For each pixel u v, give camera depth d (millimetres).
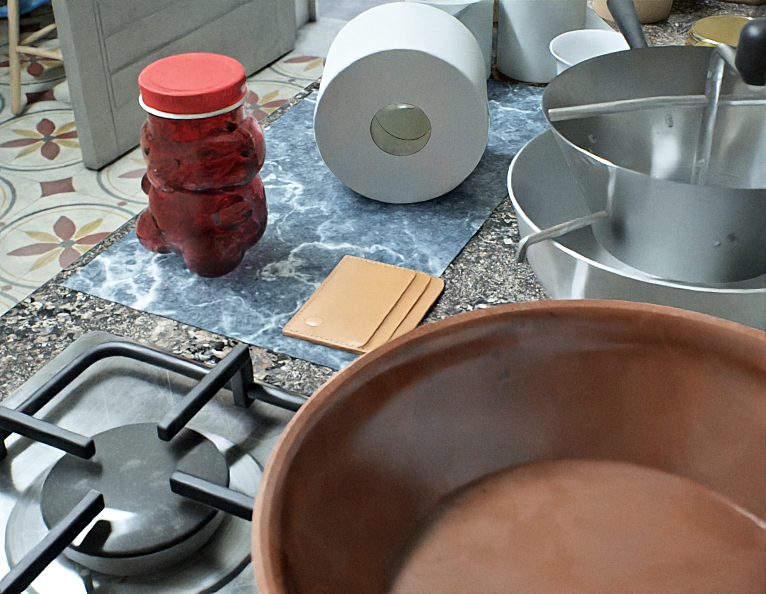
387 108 904
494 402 547
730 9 1208
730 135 749
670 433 543
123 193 2737
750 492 522
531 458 550
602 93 740
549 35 1029
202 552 573
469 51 851
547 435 551
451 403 539
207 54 773
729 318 620
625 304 545
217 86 728
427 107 823
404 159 849
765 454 520
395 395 524
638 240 660
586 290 649
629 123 751
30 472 624
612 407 550
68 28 2601
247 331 737
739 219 613
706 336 534
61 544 530
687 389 541
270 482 448
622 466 548
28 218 2645
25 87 3267
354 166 854
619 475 544
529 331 547
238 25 3161
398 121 894
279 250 819
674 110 756
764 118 737
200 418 659
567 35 997
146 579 559
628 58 746
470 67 827
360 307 749
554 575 493
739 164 747
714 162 755
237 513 548
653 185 605
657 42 1136
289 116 1004
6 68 3385
